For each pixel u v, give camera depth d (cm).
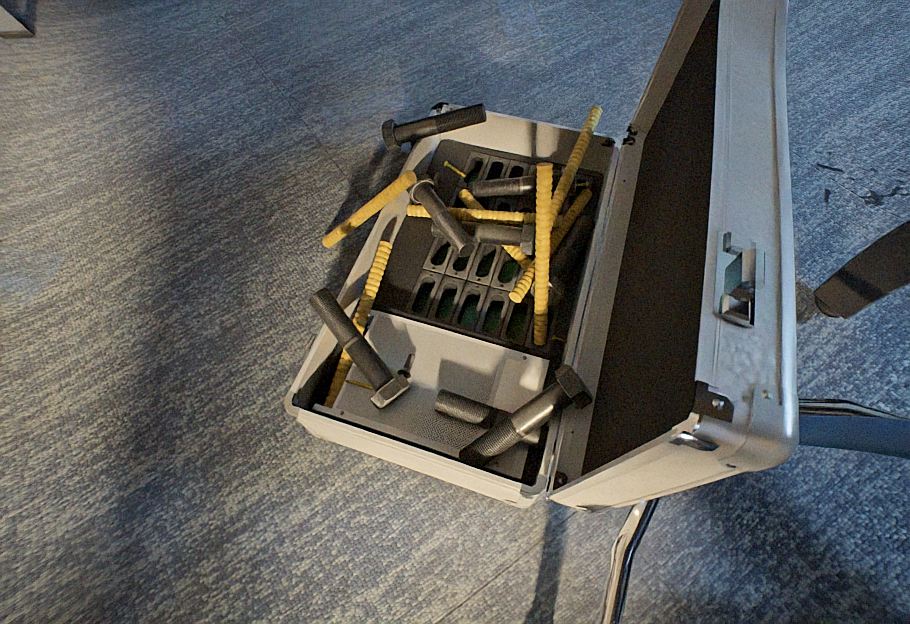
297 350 60.0
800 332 58.8
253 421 55.8
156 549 49.3
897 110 76.9
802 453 51.7
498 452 44.2
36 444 55.2
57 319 63.4
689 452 20.6
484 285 59.2
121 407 57.1
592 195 65.3
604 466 28.3
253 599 46.9
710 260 21.6
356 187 72.9
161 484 52.6
